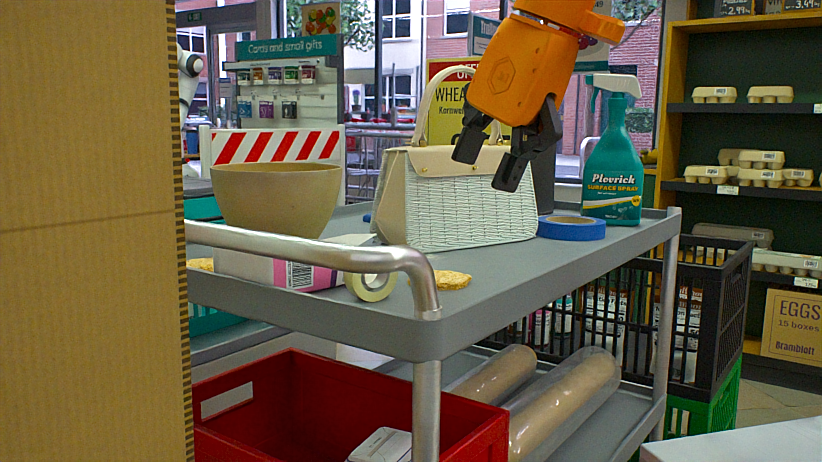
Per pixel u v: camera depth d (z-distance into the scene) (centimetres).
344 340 61.6
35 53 41.3
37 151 42.0
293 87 452.0
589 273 85.7
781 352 262.6
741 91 282.5
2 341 41.5
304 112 449.1
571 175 1232.7
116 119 46.1
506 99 67.6
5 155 40.5
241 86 481.9
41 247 42.9
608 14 570.7
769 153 257.6
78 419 46.2
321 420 106.4
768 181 259.5
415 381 57.9
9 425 42.4
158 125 48.8
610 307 160.2
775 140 277.5
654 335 154.5
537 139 66.2
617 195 118.9
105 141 45.6
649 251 289.2
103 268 46.5
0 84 39.9
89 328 46.1
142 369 49.9
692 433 143.8
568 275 79.8
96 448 47.5
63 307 44.5
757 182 261.4
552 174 133.3
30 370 43.1
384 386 97.6
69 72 43.1
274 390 106.4
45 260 43.2
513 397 131.8
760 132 280.3
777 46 272.7
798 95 270.7
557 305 178.3
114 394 48.2
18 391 42.7
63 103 43.0
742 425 232.8
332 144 370.1
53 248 43.5
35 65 41.4
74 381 45.7
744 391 262.0
